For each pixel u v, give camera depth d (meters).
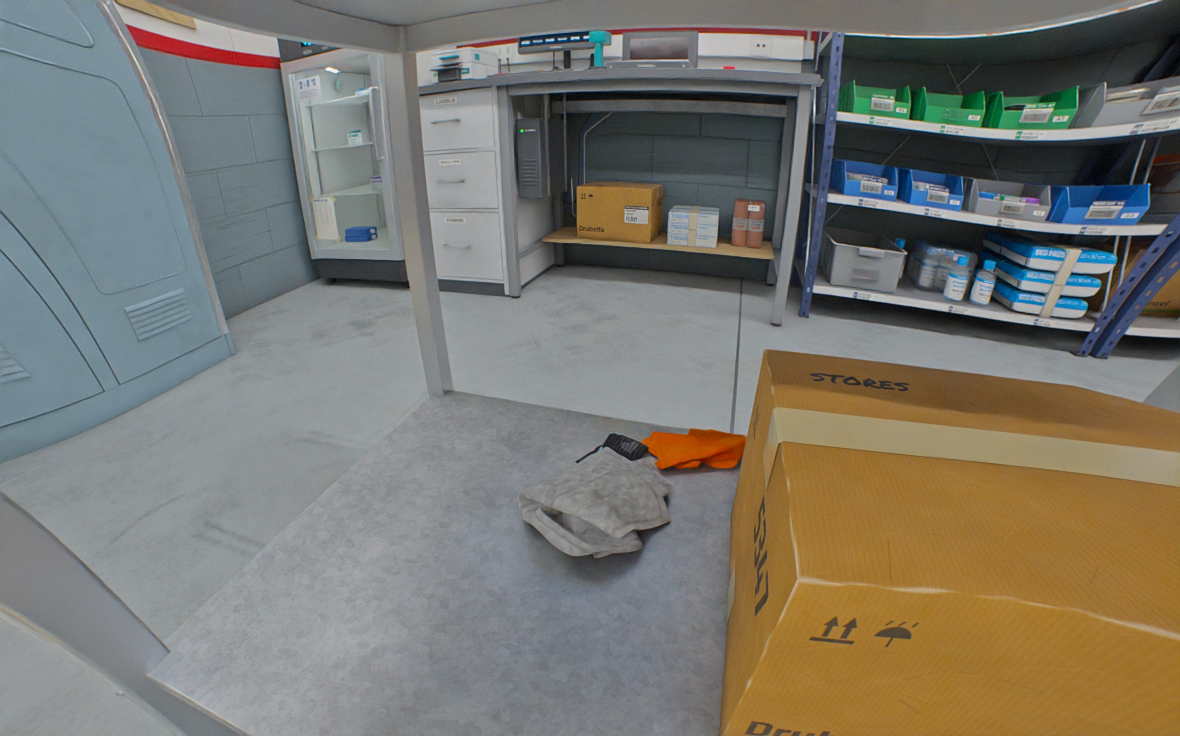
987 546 0.228
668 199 2.238
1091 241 1.688
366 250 2.101
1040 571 0.211
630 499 0.568
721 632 0.438
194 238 1.339
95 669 0.339
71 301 1.050
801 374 0.422
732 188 2.122
